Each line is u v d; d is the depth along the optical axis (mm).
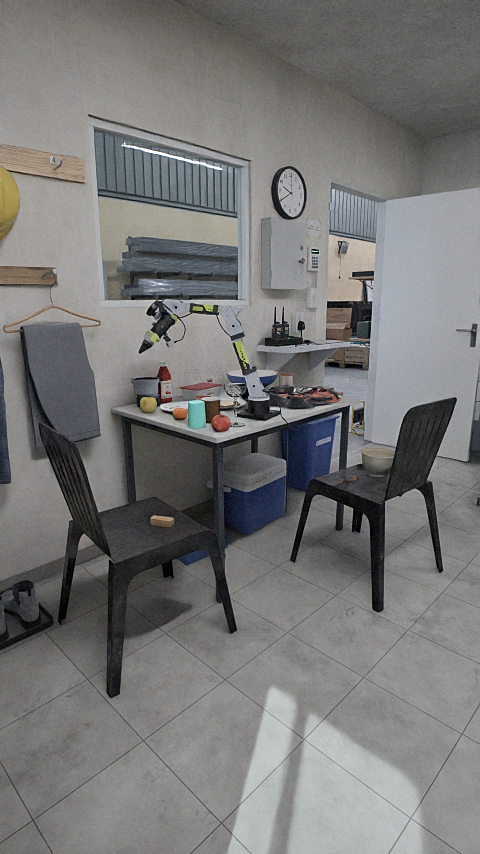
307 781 1191
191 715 1400
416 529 2561
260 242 2732
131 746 1295
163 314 1924
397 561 2245
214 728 1355
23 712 1403
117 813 1111
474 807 1107
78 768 1227
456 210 3305
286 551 2352
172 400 2365
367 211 13398
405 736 1315
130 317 2211
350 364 9134
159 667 1594
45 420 1941
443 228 3392
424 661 1603
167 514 1772
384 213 3711
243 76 2414
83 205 1947
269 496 2606
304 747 1290
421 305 3621
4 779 1189
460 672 1547
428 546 2378
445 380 3612
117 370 2214
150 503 1871
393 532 2532
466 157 3708
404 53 2505
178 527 1668
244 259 2700
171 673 1567
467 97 3045
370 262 13951
